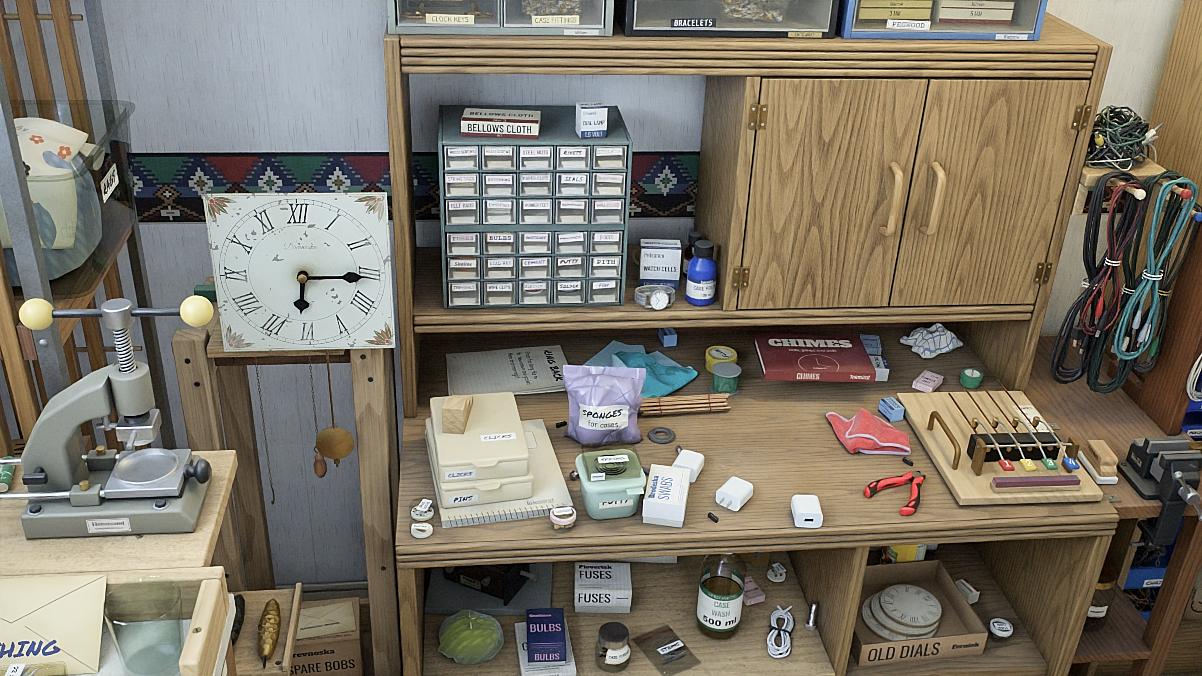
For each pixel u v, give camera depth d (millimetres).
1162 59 2048
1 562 1100
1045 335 2309
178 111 1885
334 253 1519
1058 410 2014
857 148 1737
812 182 1756
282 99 1895
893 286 1863
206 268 2024
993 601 2027
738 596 1841
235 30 1833
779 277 1829
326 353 1603
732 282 1823
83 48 1819
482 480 1643
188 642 1017
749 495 1702
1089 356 1929
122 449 1818
